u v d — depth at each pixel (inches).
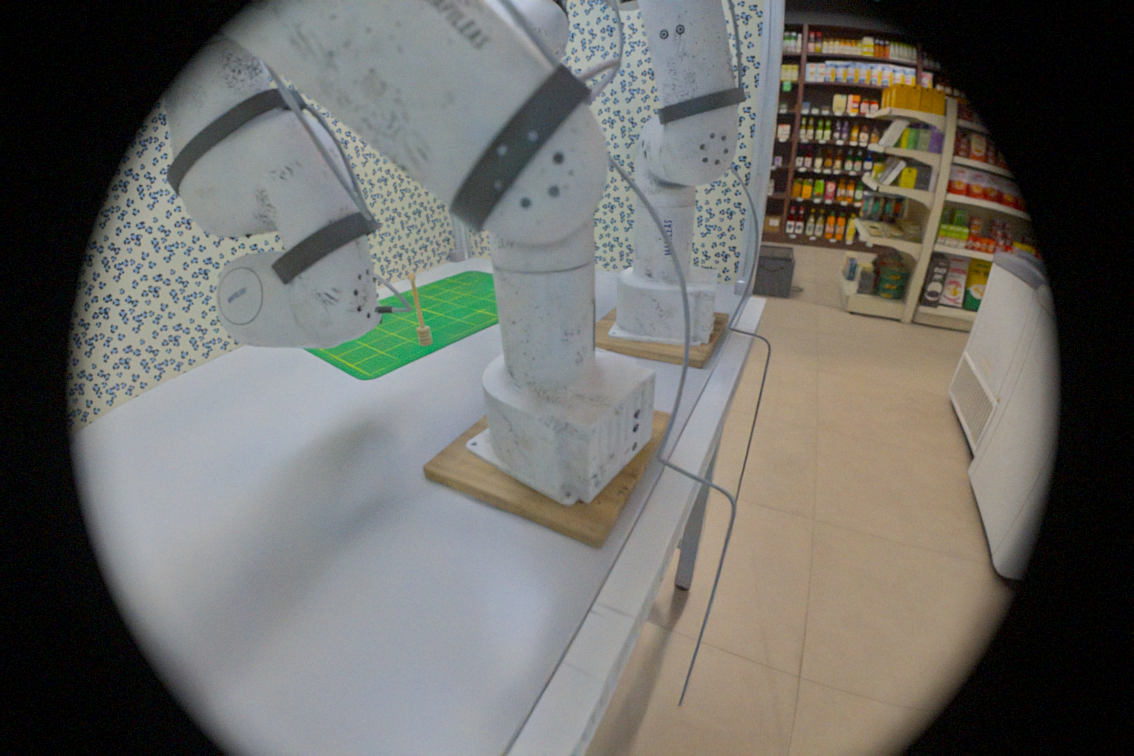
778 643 43.39
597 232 36.73
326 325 12.30
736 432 75.83
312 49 5.93
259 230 11.43
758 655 42.51
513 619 10.86
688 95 15.12
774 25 23.24
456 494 14.89
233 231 11.29
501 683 9.45
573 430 12.40
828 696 37.93
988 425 59.31
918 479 62.51
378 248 35.67
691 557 46.53
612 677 10.36
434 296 33.71
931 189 97.76
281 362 24.92
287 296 11.80
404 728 8.57
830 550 53.10
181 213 22.31
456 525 13.68
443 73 6.19
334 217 11.30
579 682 9.52
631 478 14.40
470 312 30.20
